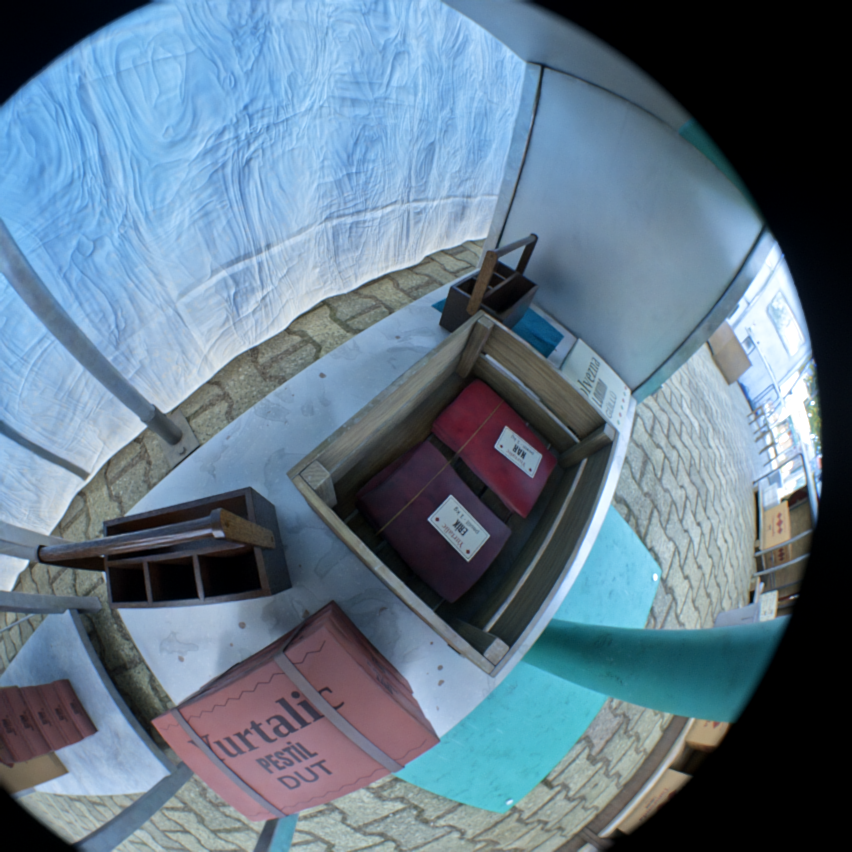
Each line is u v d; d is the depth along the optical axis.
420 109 0.328
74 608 0.350
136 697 0.347
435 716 0.234
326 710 0.141
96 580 0.470
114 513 0.546
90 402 0.431
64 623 0.313
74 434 0.432
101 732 0.203
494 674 0.163
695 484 0.476
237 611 0.307
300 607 0.311
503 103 0.321
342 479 0.371
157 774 0.181
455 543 0.299
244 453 0.401
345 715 0.139
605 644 0.188
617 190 0.174
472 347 0.372
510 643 0.179
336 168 0.426
